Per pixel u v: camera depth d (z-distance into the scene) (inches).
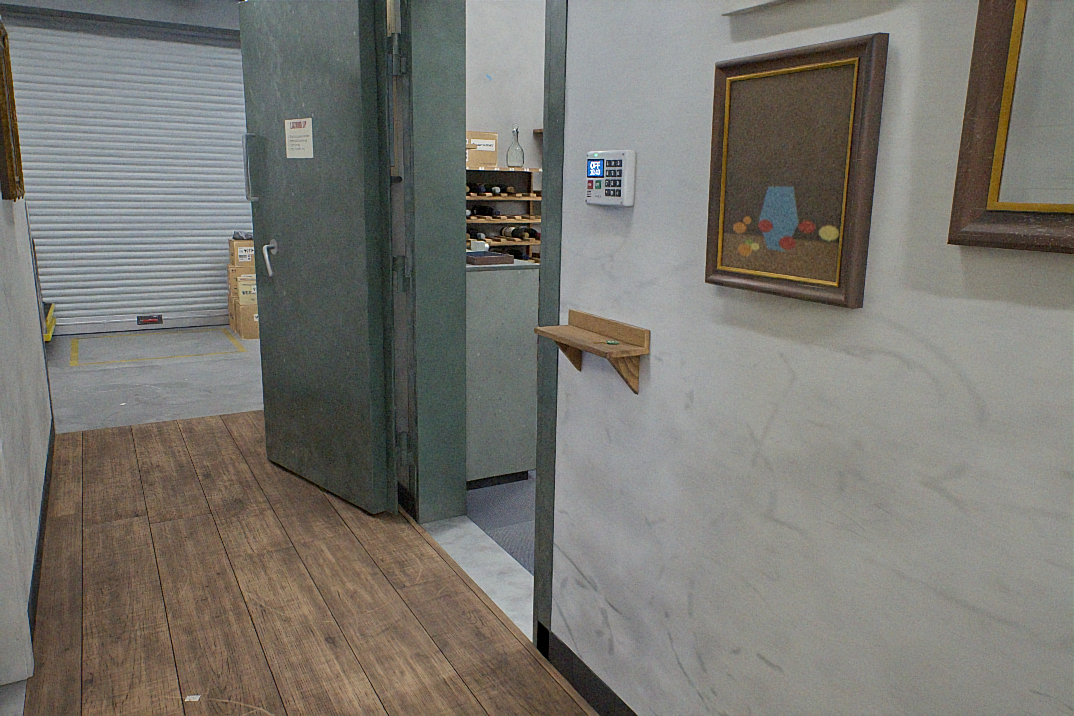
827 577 53.09
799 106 50.14
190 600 101.07
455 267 118.36
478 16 186.15
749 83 53.59
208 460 150.68
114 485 137.83
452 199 115.91
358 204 115.94
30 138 247.57
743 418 58.65
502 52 190.87
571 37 74.06
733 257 56.92
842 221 48.04
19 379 108.29
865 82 45.30
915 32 44.04
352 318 121.66
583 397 78.10
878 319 47.75
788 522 55.69
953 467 44.42
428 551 115.41
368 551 115.07
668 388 66.14
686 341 63.54
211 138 272.07
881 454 48.45
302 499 133.25
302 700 82.15
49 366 221.22
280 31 124.12
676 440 65.85
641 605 72.63
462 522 125.51
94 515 125.65
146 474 143.09
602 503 76.85
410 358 120.48
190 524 122.98
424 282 116.43
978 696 44.47
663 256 65.10
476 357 133.22
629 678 75.56
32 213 251.50
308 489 137.57
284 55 124.35
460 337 121.16
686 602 66.73
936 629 46.34
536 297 136.54
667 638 69.58
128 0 241.14
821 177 49.31
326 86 117.31
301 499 133.24
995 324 41.61
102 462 148.68
